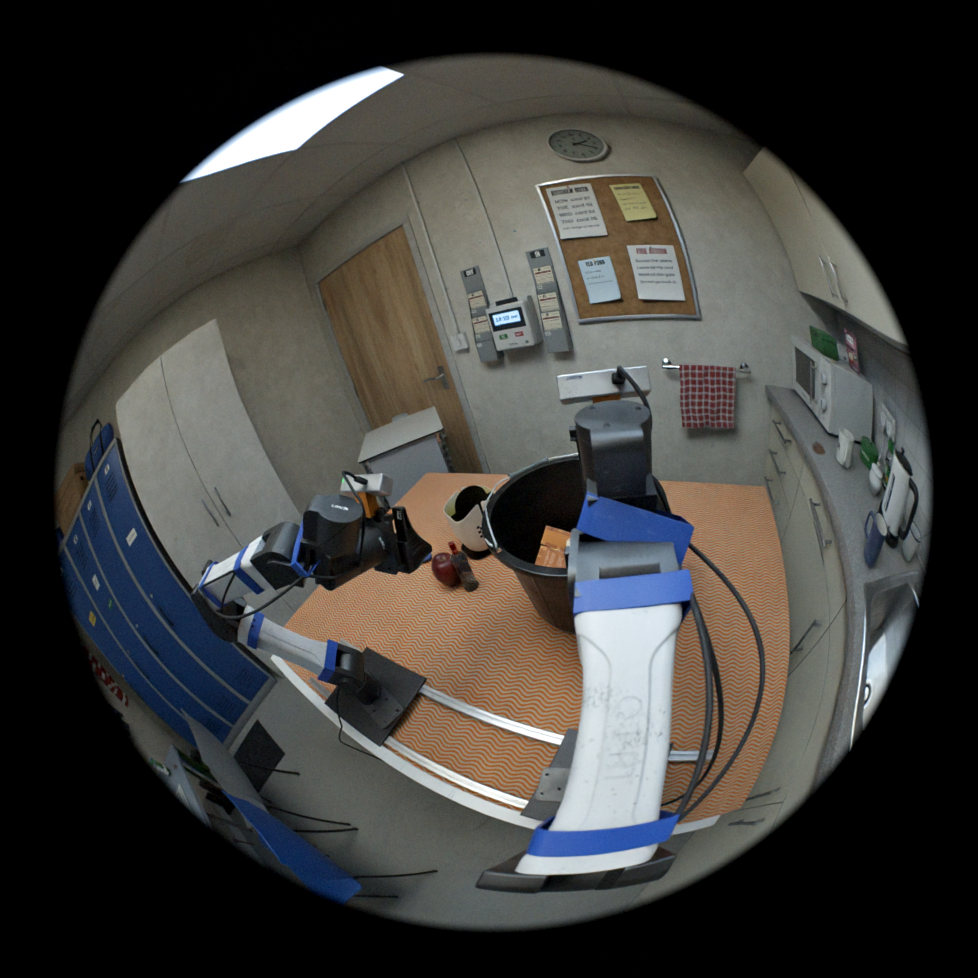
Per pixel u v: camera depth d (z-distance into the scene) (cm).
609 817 6.9
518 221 109.8
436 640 70.5
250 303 145.1
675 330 112.0
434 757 45.5
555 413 167.4
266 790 64.5
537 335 139.3
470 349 166.2
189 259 52.4
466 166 92.2
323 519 33.2
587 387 28.7
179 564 94.1
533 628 67.2
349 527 34.6
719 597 56.6
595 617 16.7
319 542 34.8
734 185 35.8
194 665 90.5
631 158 60.2
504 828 65.1
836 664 19.8
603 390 28.3
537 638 64.7
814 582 50.8
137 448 67.0
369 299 171.3
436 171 99.0
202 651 99.5
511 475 69.6
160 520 84.5
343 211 130.3
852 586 23.8
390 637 73.9
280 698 131.7
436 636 71.5
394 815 72.3
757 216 43.7
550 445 180.9
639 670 13.2
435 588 85.0
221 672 107.7
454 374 179.2
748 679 38.0
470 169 94.4
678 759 31.0
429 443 150.8
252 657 137.9
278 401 185.5
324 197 102.6
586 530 22.5
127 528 62.1
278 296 163.8
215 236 56.6
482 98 29.1
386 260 148.7
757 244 58.6
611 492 21.5
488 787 37.1
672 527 19.2
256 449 136.3
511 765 41.8
